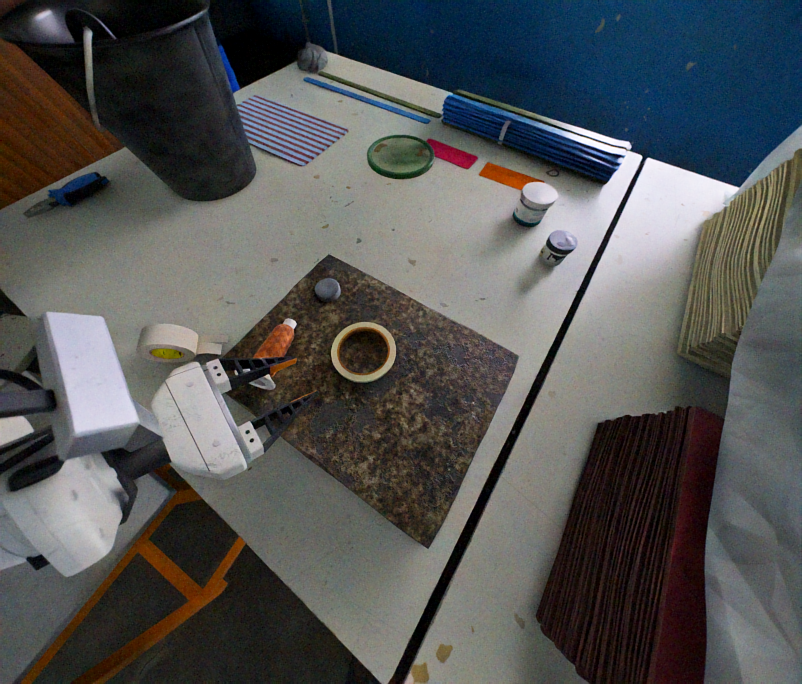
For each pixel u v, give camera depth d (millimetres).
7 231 561
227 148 544
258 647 827
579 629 250
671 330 468
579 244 557
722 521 216
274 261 530
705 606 201
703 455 248
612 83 1730
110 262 526
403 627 298
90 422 130
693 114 1637
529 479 364
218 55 473
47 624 363
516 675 283
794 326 271
